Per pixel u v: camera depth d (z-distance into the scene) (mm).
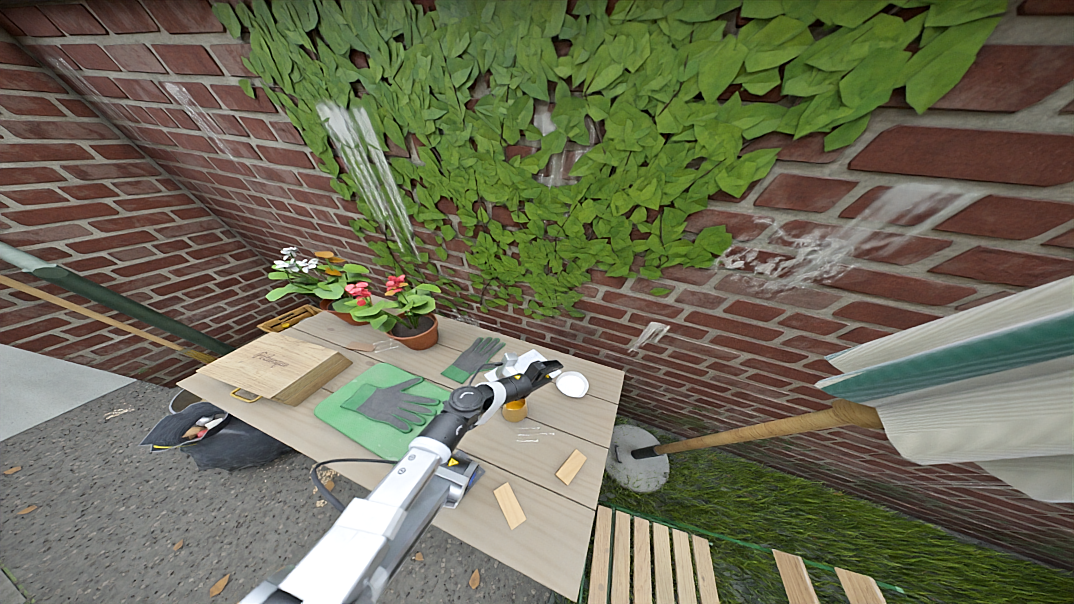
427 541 893
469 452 572
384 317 625
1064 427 209
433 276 903
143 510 907
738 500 1058
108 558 808
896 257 379
